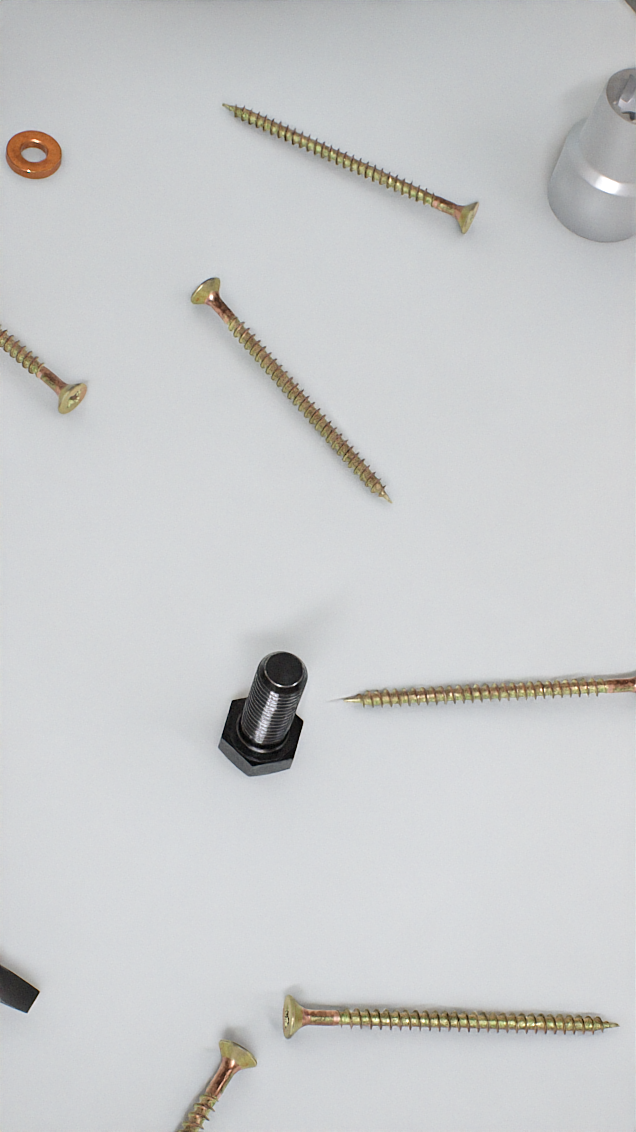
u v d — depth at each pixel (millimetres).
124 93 625
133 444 567
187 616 544
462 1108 495
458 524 573
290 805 524
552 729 548
